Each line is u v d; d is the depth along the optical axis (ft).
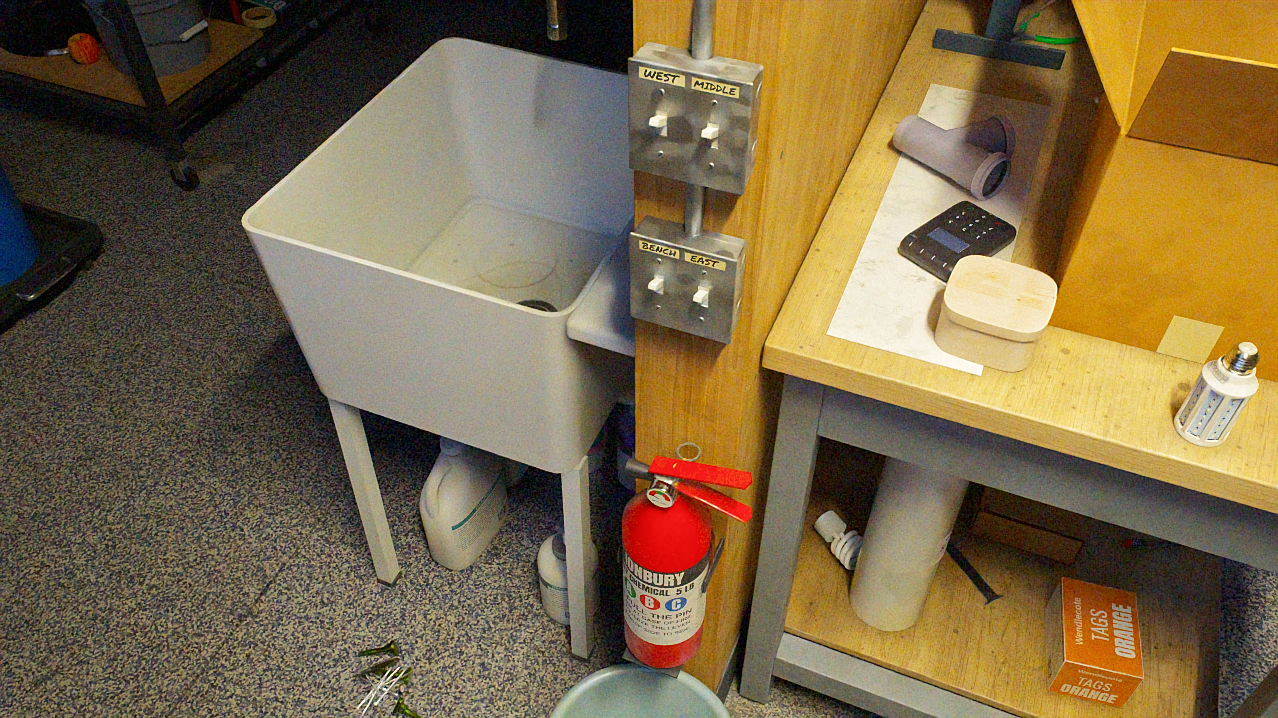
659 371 3.716
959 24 5.390
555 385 4.360
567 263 5.830
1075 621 5.160
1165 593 5.631
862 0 3.728
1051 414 3.480
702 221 3.141
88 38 9.230
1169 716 5.142
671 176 2.947
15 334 8.048
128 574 6.510
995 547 5.840
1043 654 5.376
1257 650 6.115
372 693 5.874
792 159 3.324
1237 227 3.263
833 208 4.290
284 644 6.159
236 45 9.581
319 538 6.691
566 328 4.037
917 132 4.413
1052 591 5.639
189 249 8.775
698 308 3.261
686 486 3.805
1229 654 6.097
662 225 3.198
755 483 4.664
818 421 4.088
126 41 8.284
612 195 5.836
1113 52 3.258
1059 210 4.271
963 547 5.840
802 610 5.559
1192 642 5.425
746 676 5.695
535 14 11.714
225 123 10.143
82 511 6.855
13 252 7.889
